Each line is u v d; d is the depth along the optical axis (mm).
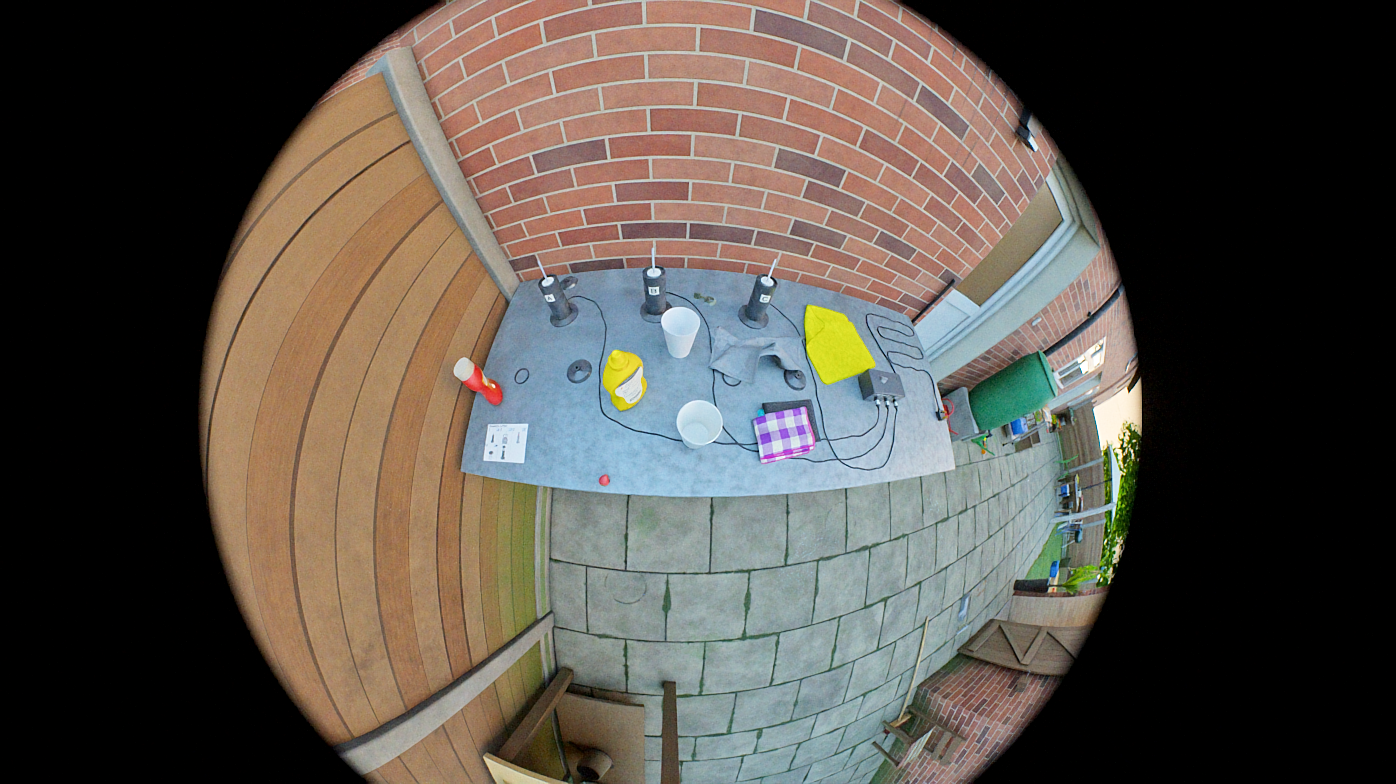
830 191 444
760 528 1257
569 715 678
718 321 714
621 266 831
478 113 192
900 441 592
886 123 175
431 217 333
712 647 1019
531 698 611
